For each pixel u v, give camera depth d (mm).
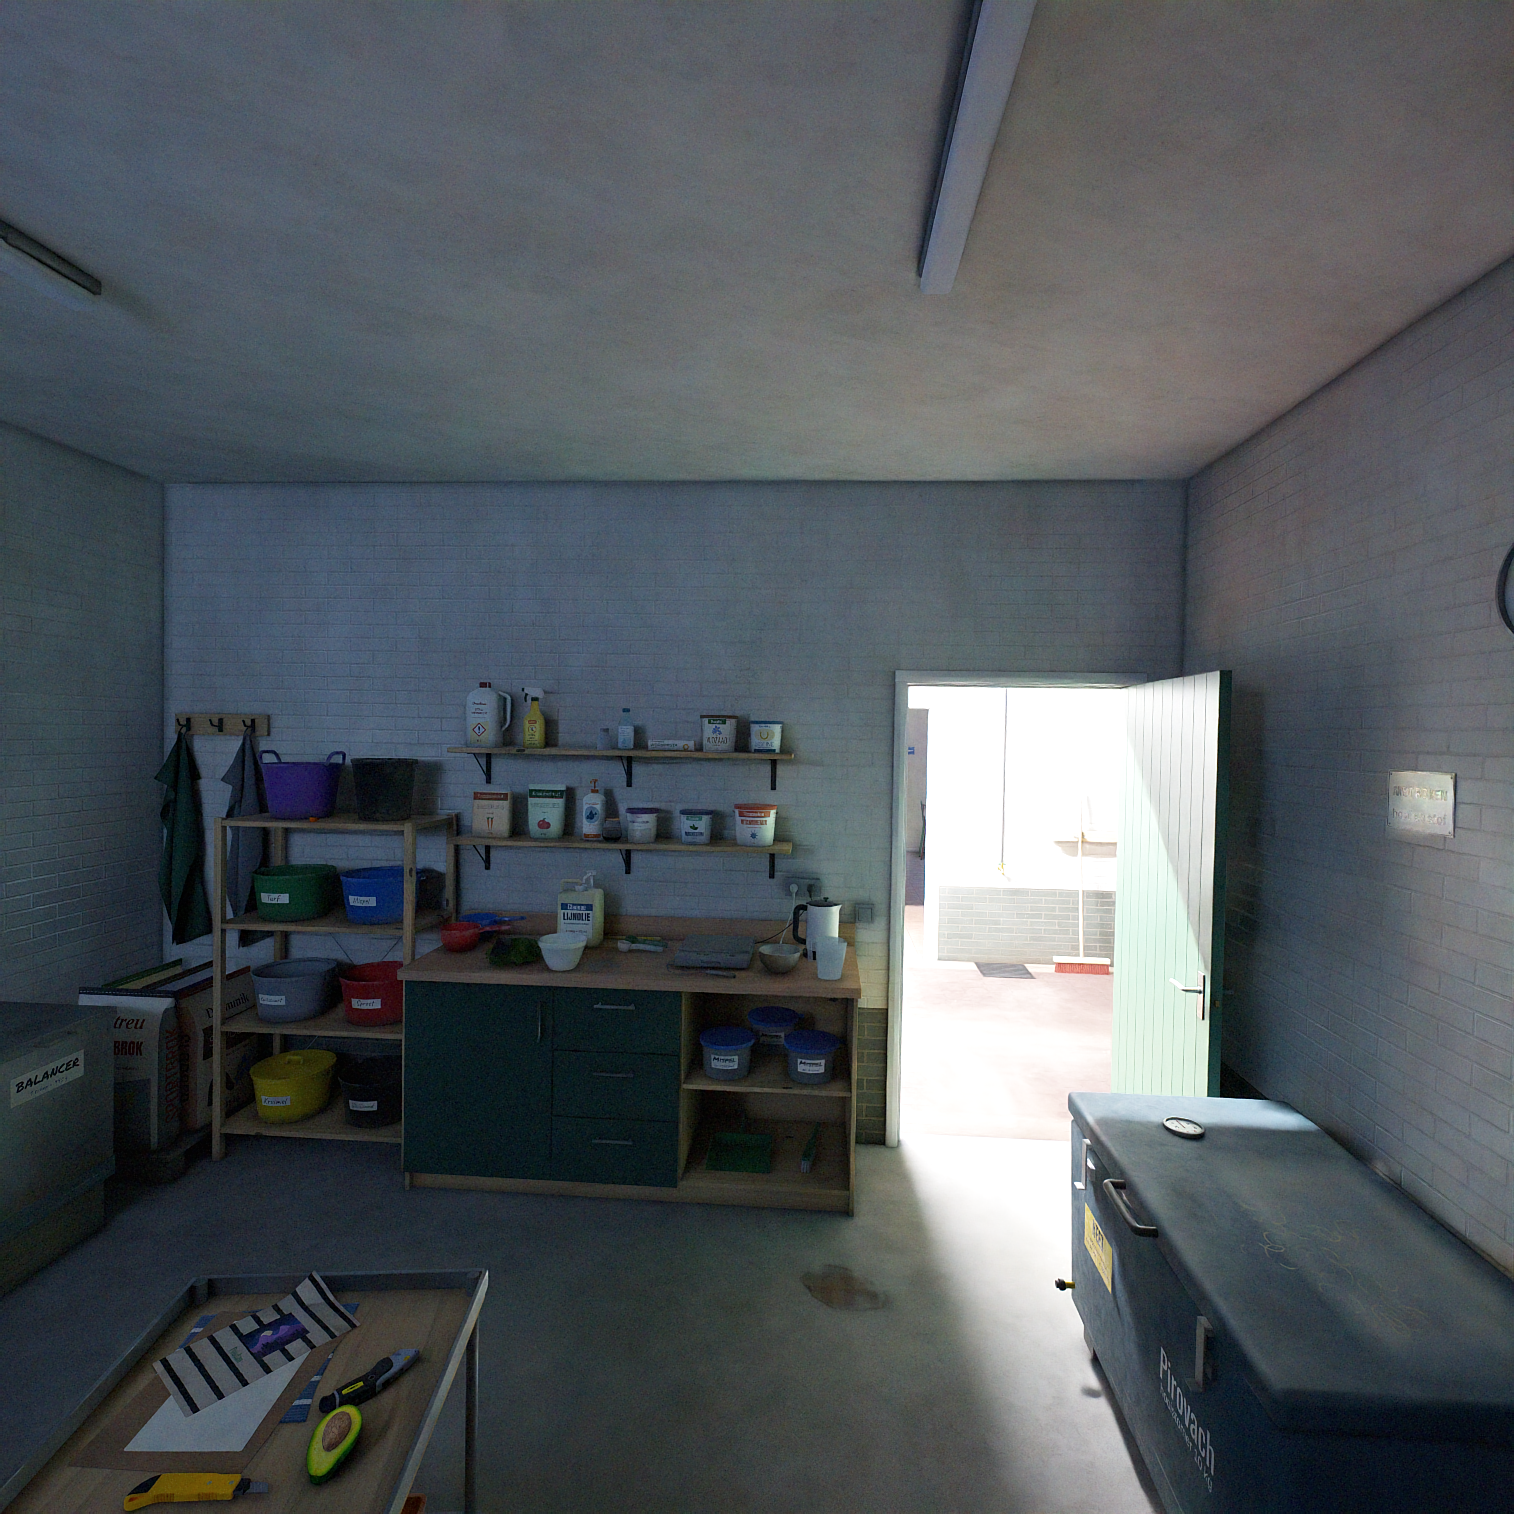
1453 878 2035
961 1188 3376
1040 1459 2116
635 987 3147
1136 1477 2069
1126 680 3594
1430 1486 1376
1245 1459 1500
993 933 6749
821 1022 3718
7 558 3161
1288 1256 1762
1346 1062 2430
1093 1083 4425
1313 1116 2585
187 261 2016
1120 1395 2127
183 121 1546
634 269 2016
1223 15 1280
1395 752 2249
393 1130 3488
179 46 1375
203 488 3891
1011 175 1654
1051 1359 2457
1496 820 1909
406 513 3823
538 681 3794
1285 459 2815
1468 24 1288
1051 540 3618
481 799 3664
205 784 3919
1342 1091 2446
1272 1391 1409
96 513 3543
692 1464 2083
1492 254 1891
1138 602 3596
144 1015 3339
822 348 2412
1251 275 1994
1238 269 1969
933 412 2875
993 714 6714
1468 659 2001
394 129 1557
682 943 3449
